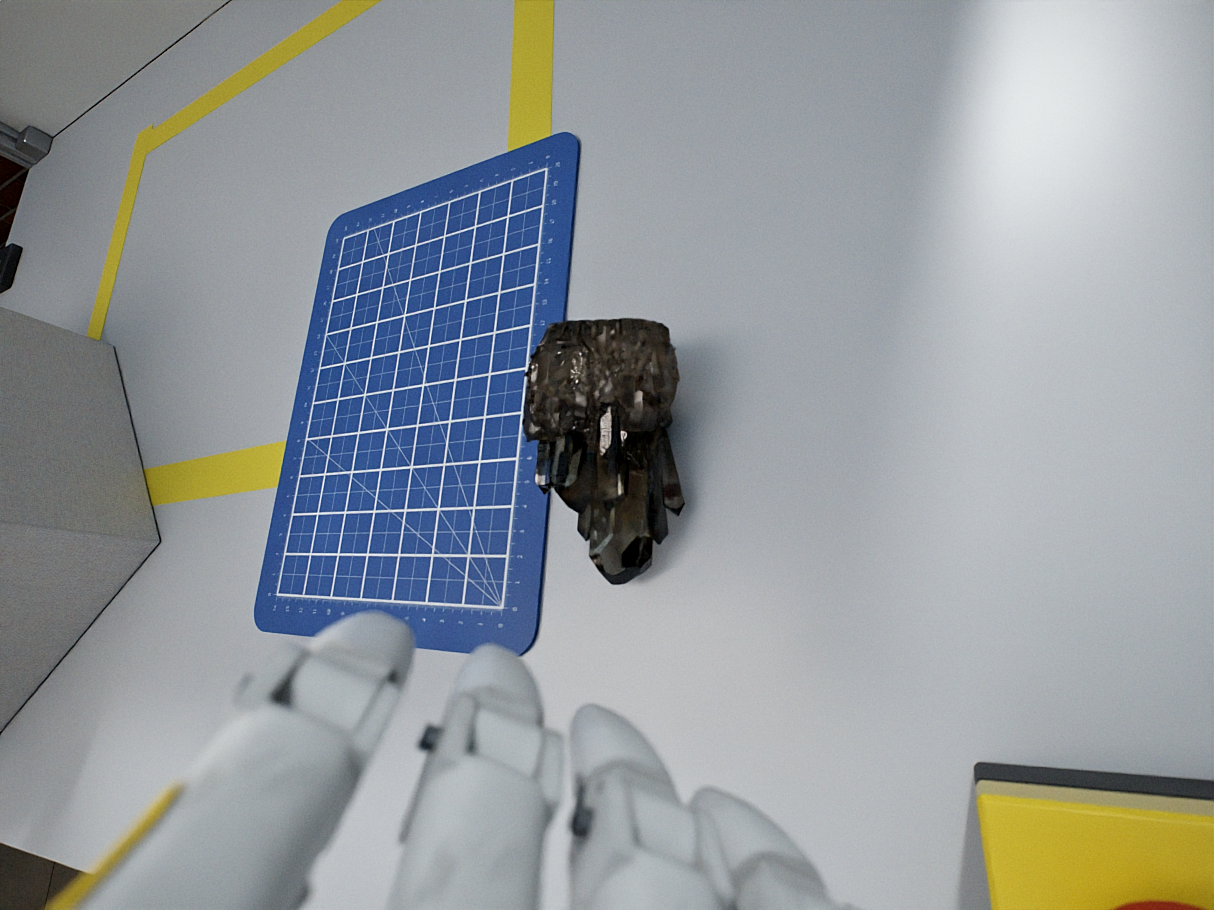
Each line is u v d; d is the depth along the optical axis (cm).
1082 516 20.9
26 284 76.9
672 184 32.7
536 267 35.5
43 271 75.1
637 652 27.3
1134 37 23.8
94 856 42.2
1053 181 23.9
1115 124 23.3
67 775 46.1
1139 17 23.9
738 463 27.2
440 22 47.0
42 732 49.3
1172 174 22.1
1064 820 15.2
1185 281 21.1
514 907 5.1
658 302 31.3
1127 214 22.4
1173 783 17.4
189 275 56.5
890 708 22.2
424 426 36.7
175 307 56.3
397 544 35.4
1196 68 22.5
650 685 26.6
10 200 227.8
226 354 50.0
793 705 23.7
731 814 8.8
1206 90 22.2
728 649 25.4
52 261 74.5
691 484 28.0
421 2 49.0
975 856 20.1
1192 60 22.7
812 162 29.0
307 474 40.8
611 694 27.4
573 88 38.1
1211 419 19.9
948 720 21.3
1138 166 22.7
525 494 31.9
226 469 46.0
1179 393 20.5
